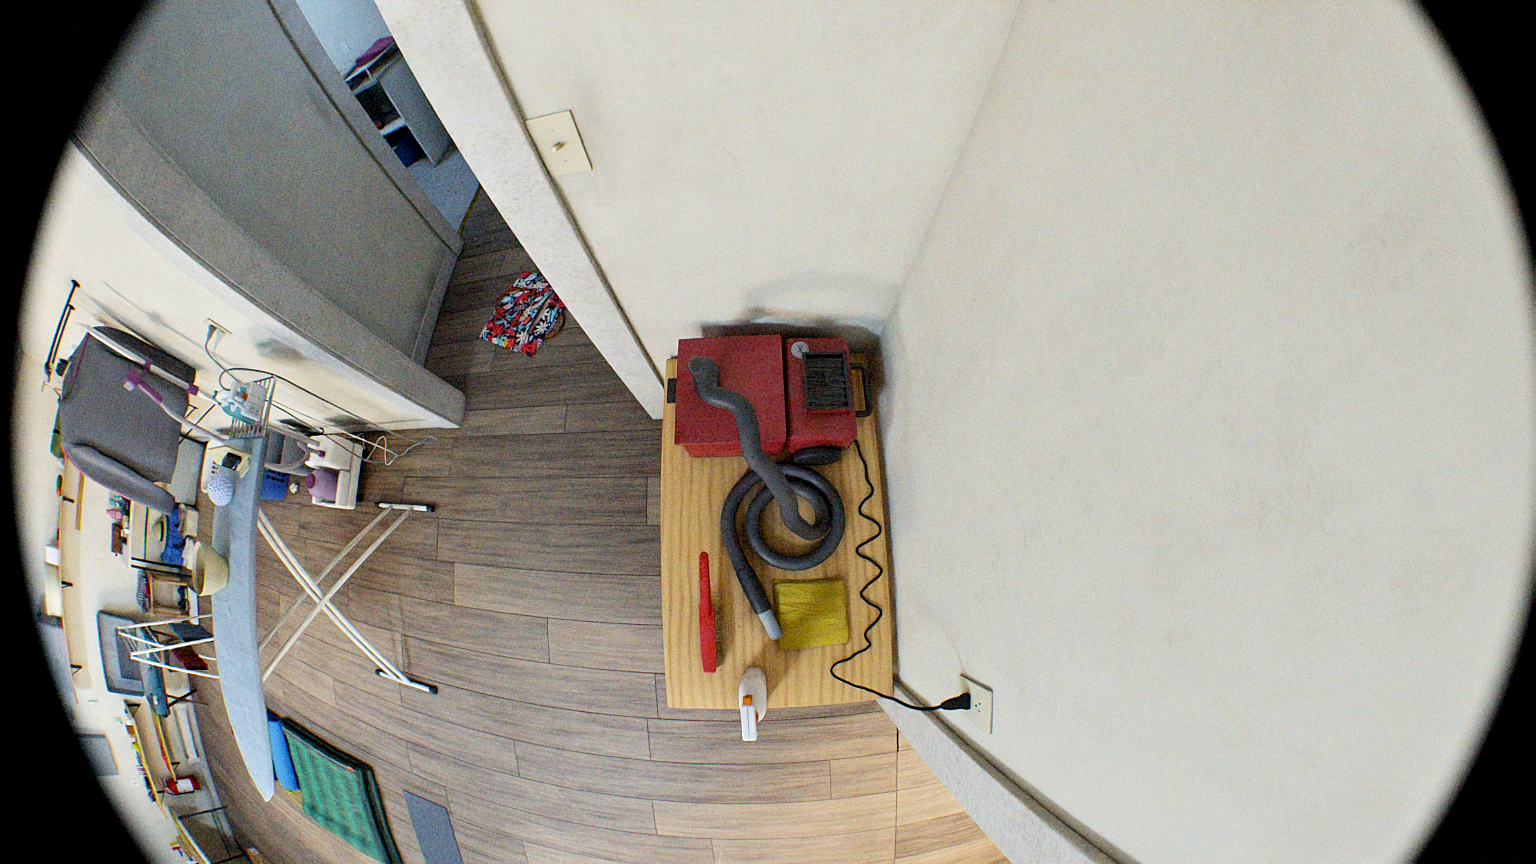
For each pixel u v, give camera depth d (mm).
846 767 1256
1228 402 189
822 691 913
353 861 770
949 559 690
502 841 1047
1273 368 149
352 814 888
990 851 1103
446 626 1341
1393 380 63
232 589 511
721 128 503
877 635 955
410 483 1508
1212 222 177
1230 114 128
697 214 667
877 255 792
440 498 1497
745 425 719
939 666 701
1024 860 293
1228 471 189
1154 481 263
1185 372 227
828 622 952
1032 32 293
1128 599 280
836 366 943
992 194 475
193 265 314
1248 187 138
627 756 1242
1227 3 79
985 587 555
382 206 1241
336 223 999
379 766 1071
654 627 1399
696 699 899
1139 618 262
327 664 1197
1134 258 264
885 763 1259
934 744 637
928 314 754
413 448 1555
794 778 1240
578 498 1525
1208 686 173
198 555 446
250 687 433
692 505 1039
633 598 1426
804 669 929
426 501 1489
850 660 937
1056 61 279
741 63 405
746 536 1020
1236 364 179
